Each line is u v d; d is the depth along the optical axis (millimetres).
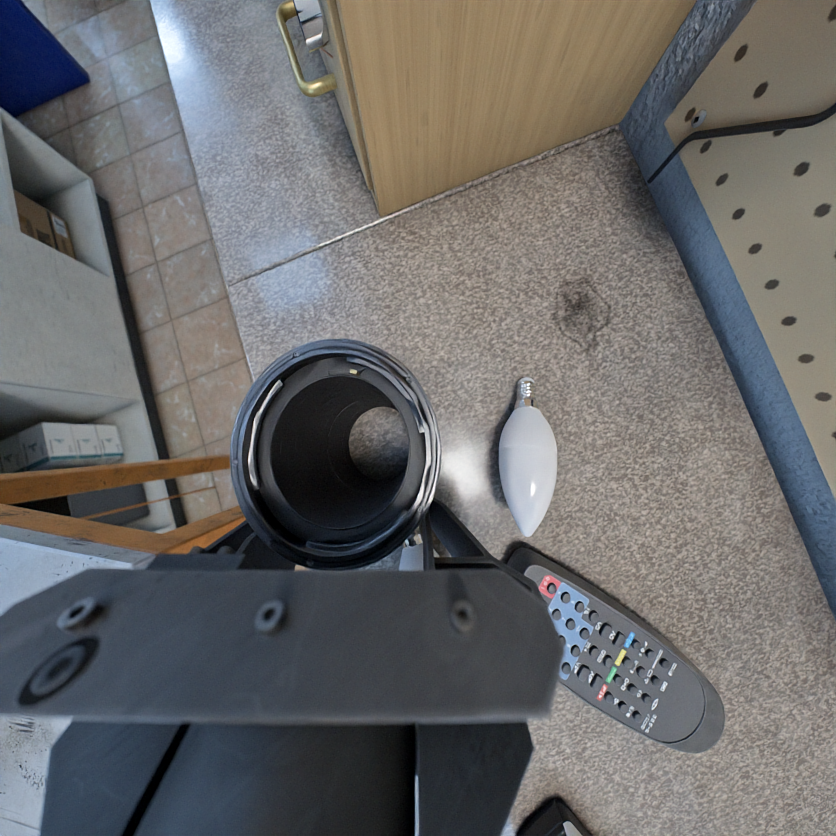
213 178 194
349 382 97
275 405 87
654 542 164
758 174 132
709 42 144
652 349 173
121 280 1151
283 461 93
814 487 164
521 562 150
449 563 83
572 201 182
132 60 1258
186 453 1105
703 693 136
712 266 178
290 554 78
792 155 120
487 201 185
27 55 1122
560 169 184
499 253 182
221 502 1084
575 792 156
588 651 140
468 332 178
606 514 167
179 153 1209
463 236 183
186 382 1129
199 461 473
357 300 183
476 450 173
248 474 82
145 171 1210
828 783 150
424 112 135
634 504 166
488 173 185
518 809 156
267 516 82
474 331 178
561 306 177
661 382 171
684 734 135
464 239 183
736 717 155
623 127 202
